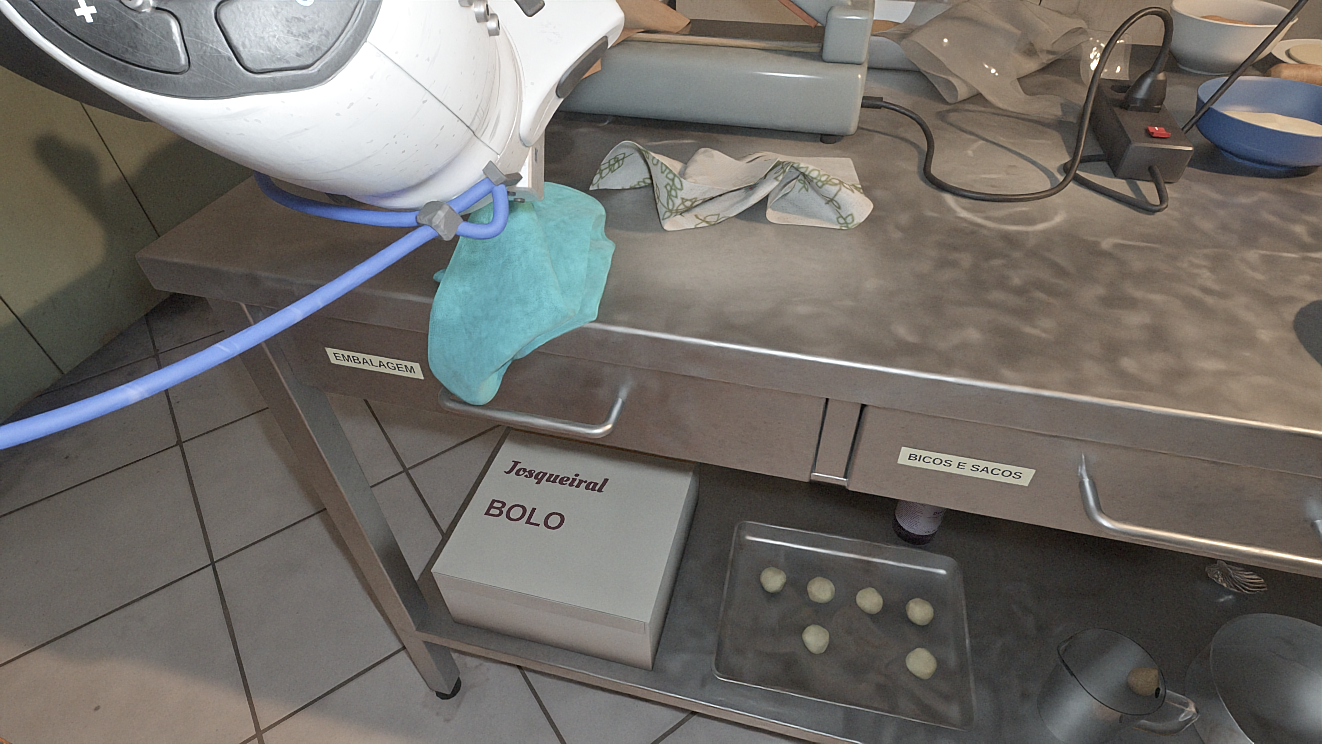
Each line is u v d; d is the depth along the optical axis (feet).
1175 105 2.376
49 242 4.944
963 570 3.339
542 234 1.538
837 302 1.578
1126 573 3.312
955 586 3.215
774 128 2.197
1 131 4.557
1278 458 1.313
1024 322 1.513
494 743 3.533
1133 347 1.445
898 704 2.878
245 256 1.766
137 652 3.924
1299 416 1.292
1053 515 1.663
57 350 5.112
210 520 4.591
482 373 1.573
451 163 0.753
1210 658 2.759
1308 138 1.849
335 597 4.158
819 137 2.235
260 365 2.083
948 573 3.306
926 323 1.516
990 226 1.811
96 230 5.249
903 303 1.571
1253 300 1.557
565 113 2.377
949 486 1.687
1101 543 3.437
